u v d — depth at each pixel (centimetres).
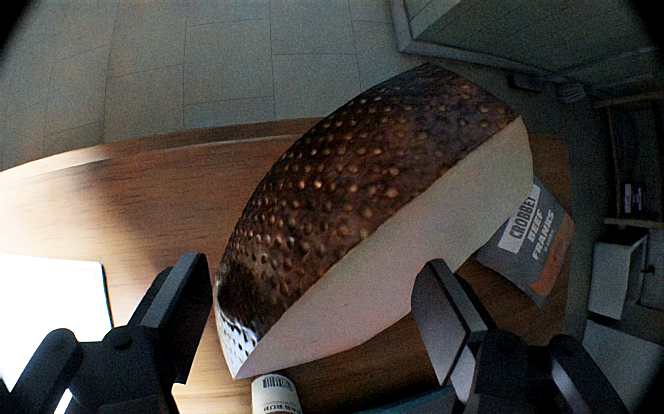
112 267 22.6
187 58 89.2
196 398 24.8
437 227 7.5
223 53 92.2
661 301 109.6
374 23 104.9
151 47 85.3
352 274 6.7
